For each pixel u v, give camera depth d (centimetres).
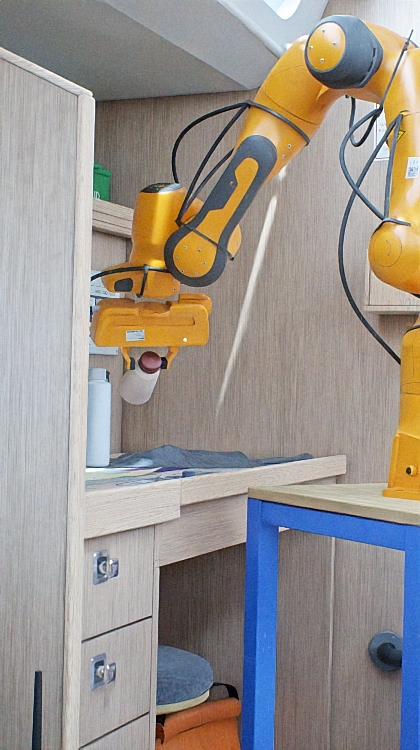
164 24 210.1
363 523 159.5
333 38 177.0
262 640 179.6
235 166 191.5
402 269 166.4
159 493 164.9
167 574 255.9
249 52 232.2
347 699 242.5
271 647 180.4
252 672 179.8
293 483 213.3
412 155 173.4
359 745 241.4
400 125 175.2
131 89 254.7
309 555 243.9
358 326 242.8
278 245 249.6
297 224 248.1
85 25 209.2
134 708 165.4
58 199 137.2
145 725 168.6
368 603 241.2
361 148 243.2
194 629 253.3
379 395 241.0
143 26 209.0
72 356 135.9
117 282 206.3
